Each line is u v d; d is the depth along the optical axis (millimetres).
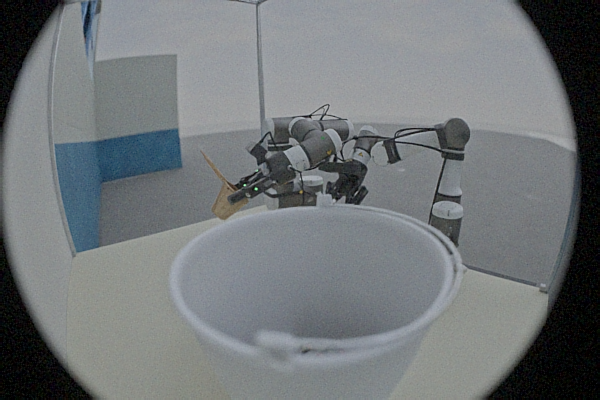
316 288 452
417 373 337
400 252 350
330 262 438
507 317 385
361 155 770
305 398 162
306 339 472
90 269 696
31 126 446
